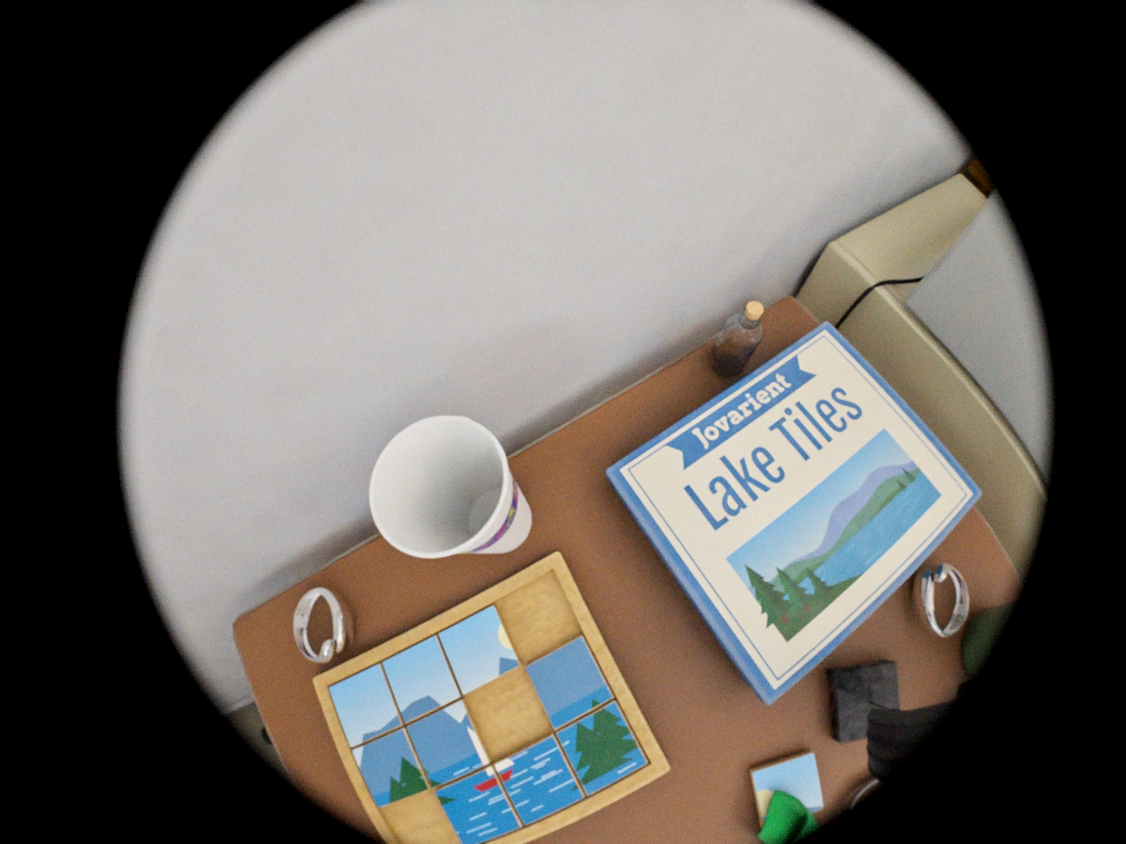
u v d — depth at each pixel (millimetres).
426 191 200
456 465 335
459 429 282
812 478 357
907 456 359
